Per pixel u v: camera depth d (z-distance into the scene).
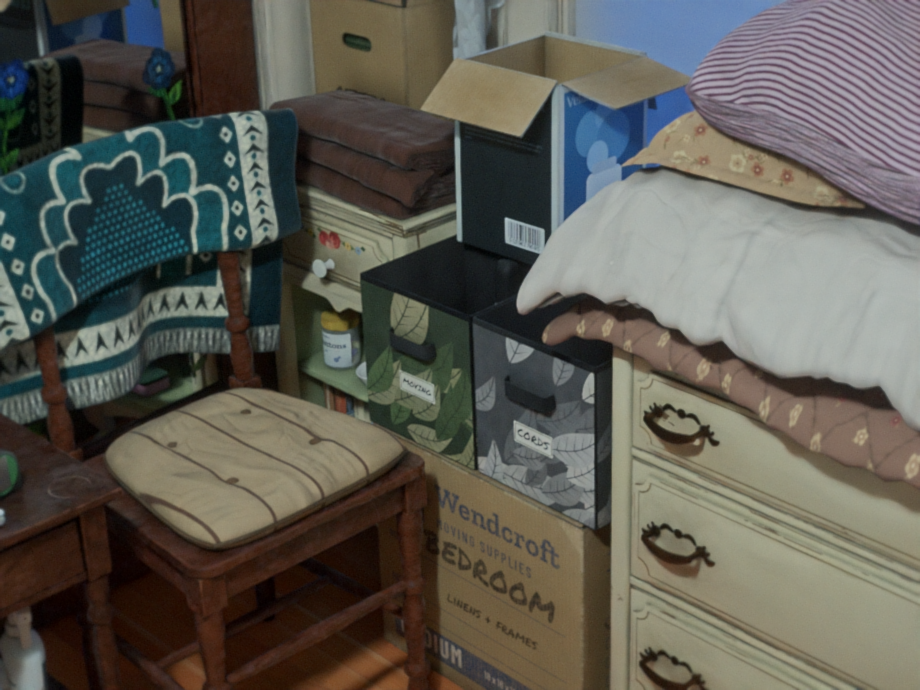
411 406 2.575
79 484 2.237
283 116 2.624
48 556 2.203
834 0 1.919
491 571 2.558
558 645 2.491
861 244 1.906
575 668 2.479
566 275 2.118
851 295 1.864
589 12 2.717
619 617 2.385
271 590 2.879
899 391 1.799
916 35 1.872
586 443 2.307
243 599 2.968
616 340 2.137
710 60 2.010
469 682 2.696
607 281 2.077
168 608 2.950
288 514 2.323
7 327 2.357
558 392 2.316
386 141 2.630
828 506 2.027
